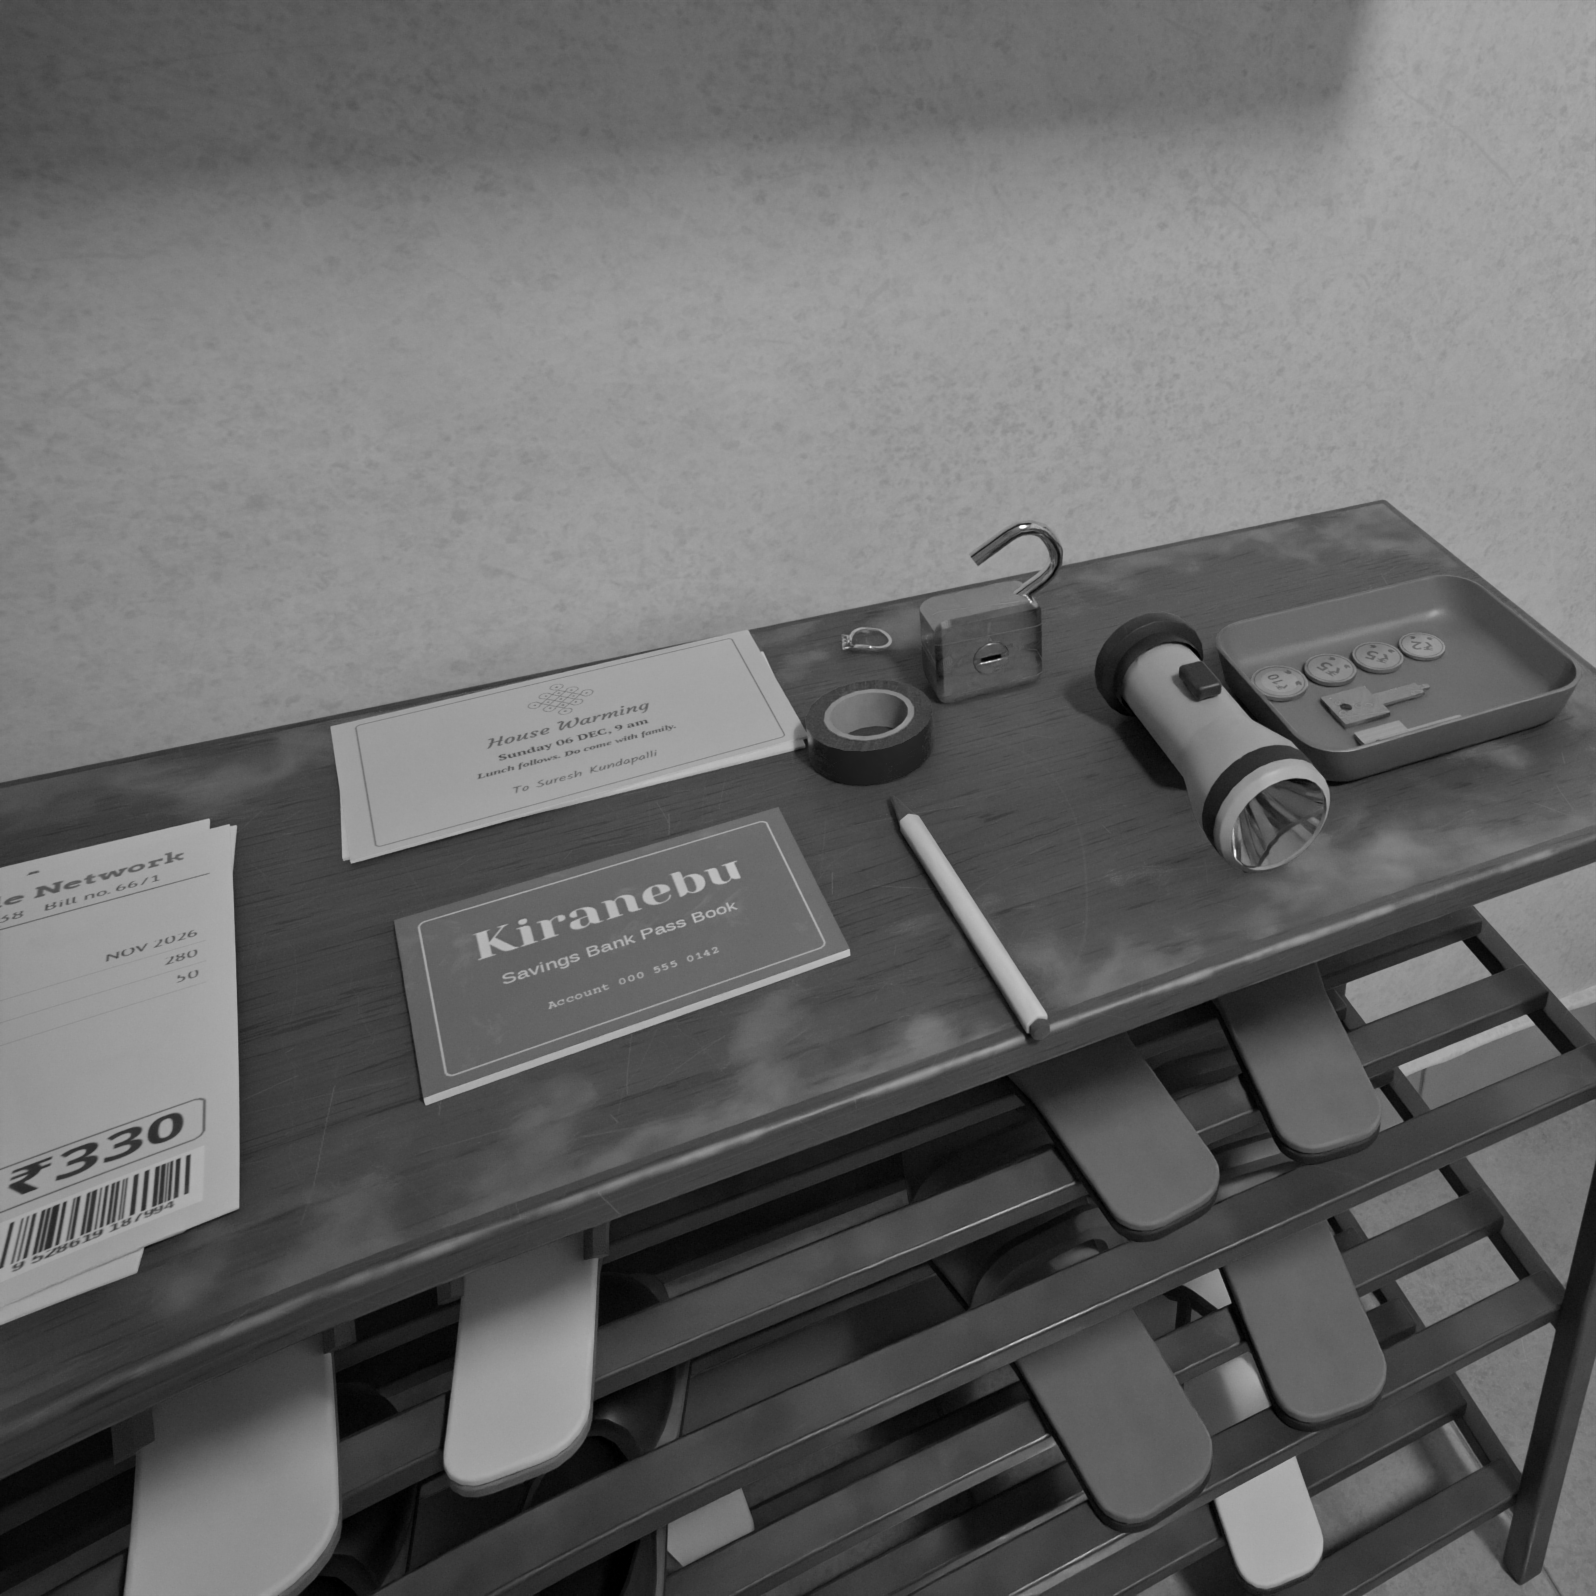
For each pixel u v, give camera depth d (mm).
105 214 552
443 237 604
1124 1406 779
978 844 608
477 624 680
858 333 702
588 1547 560
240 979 529
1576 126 849
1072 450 786
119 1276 438
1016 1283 834
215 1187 457
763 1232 870
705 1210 677
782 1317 643
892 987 540
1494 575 986
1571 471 976
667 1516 573
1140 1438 766
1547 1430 897
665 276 650
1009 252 720
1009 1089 740
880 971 546
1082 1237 826
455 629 677
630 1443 705
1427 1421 981
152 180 553
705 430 689
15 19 521
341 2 555
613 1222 668
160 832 587
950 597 686
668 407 676
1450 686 720
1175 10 705
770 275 671
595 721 660
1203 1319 838
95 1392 416
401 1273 443
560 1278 631
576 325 642
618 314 648
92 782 614
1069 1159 701
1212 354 801
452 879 575
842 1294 655
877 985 540
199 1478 570
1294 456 860
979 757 656
